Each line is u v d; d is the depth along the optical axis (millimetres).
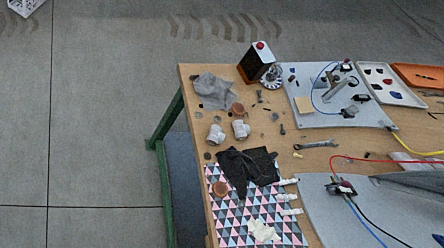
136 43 2877
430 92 1633
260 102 1595
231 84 1642
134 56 2798
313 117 1531
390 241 1258
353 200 1273
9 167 2257
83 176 2226
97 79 2665
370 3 3178
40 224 2046
